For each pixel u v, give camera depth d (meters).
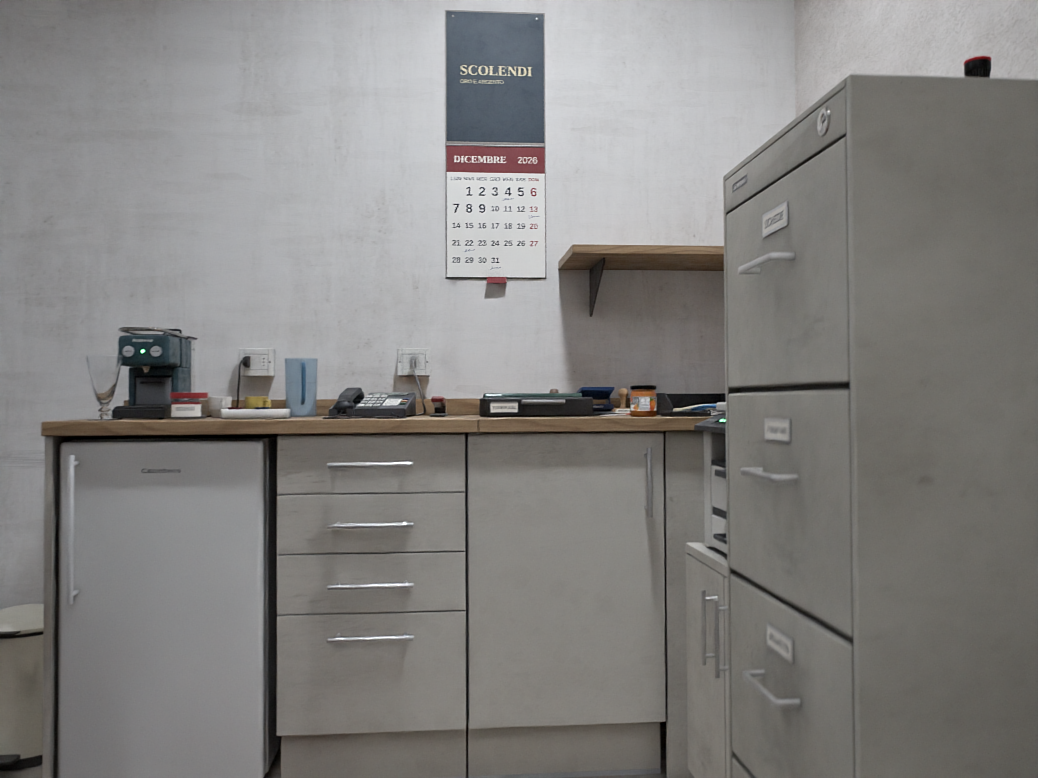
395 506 2.108
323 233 2.639
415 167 2.666
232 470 2.086
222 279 2.610
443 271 2.667
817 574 1.126
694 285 2.732
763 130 2.762
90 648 2.049
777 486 1.260
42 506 2.552
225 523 2.082
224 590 2.078
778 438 1.249
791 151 1.205
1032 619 1.037
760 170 1.323
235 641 2.078
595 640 2.142
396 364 2.648
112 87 2.596
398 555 2.106
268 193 2.627
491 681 2.118
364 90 2.659
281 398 2.617
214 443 2.085
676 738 2.159
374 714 2.093
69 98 2.585
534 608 2.131
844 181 1.048
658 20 2.741
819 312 1.118
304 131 2.641
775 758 1.271
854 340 1.027
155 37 2.610
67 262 2.574
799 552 1.183
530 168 2.690
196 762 2.064
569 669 2.135
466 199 2.671
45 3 2.585
